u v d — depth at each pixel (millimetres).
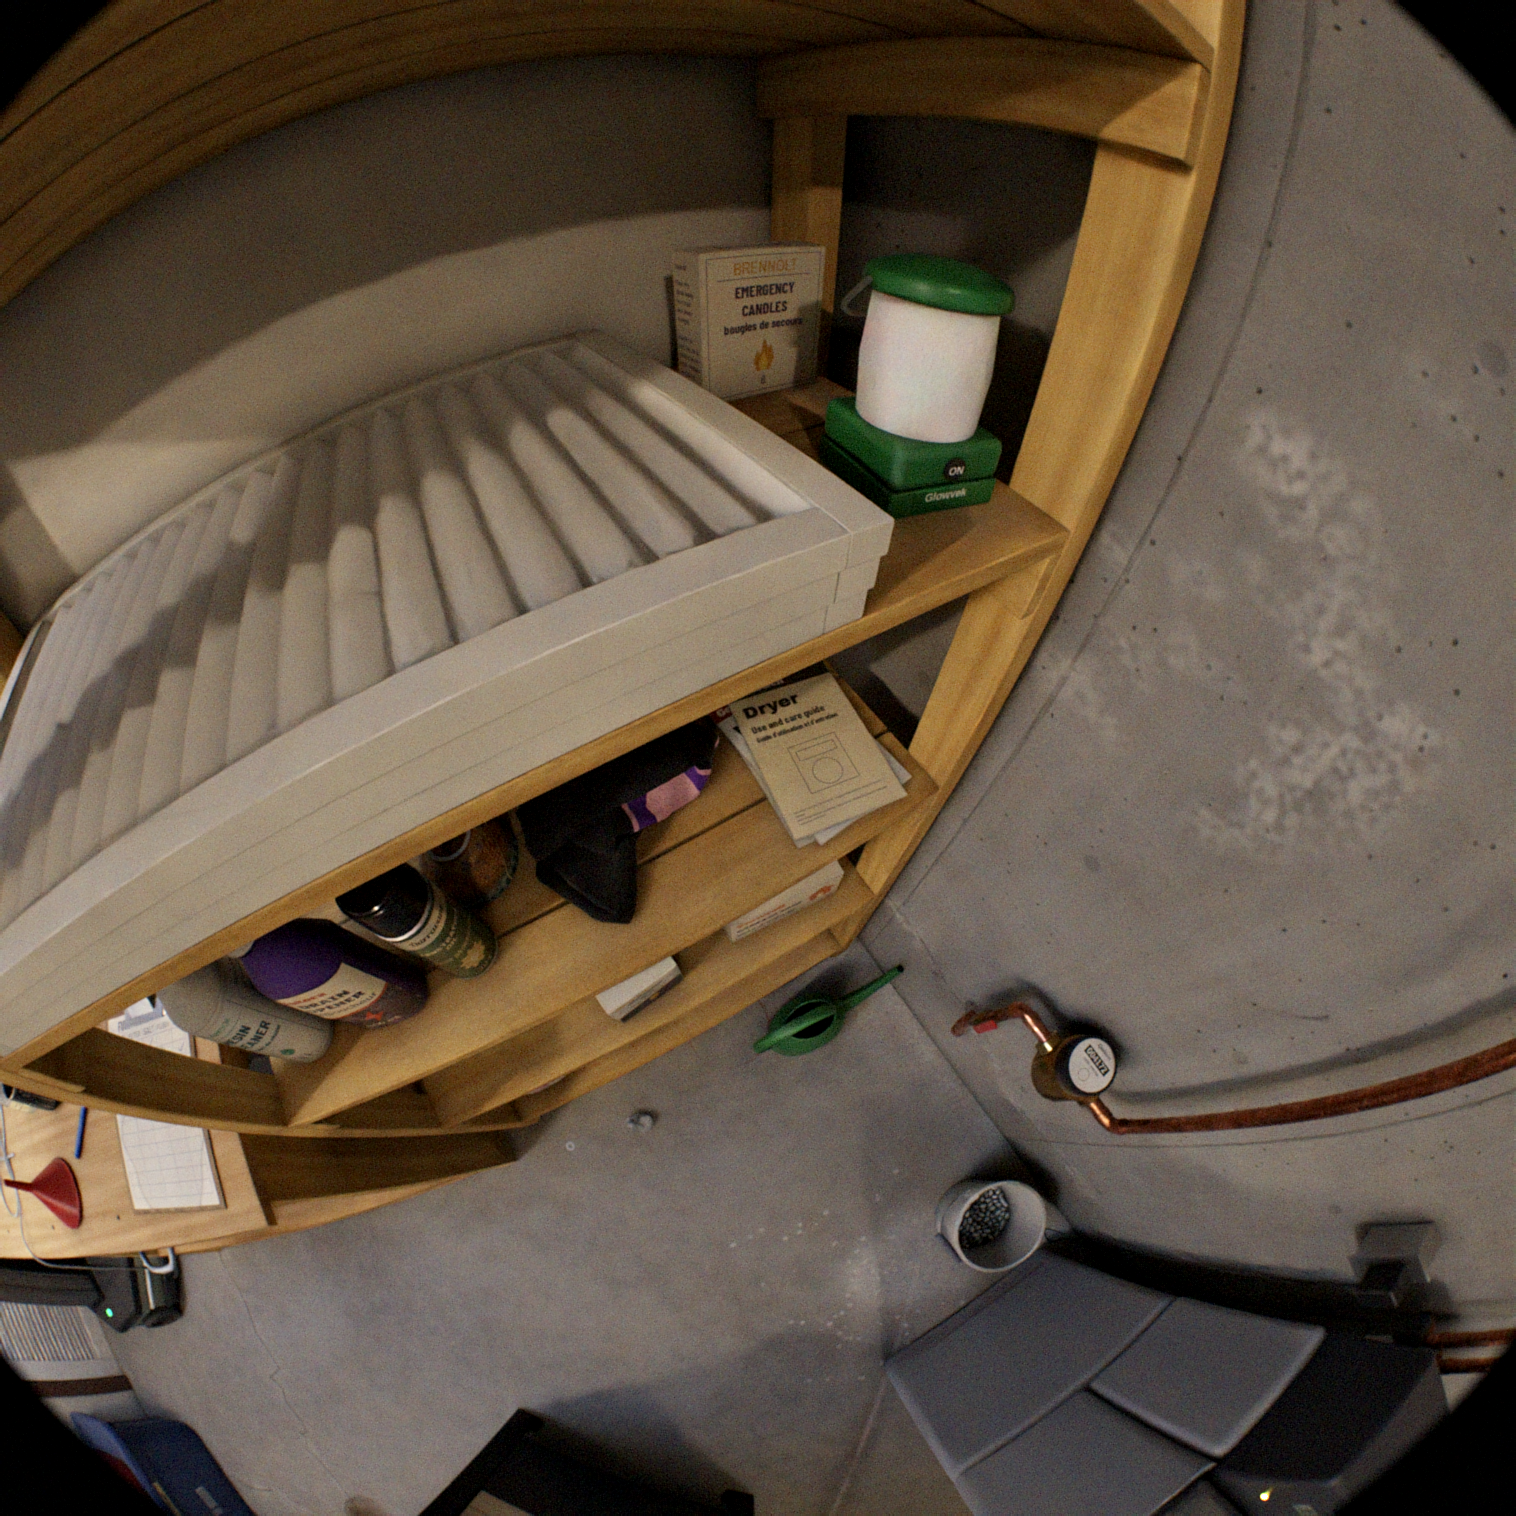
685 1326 818
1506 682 129
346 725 168
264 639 211
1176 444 299
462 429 312
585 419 332
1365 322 134
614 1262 908
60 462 191
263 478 319
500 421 323
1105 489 327
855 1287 879
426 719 175
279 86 88
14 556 191
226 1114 306
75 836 135
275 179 177
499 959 516
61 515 216
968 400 283
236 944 186
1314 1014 318
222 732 184
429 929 400
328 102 144
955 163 296
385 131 199
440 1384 622
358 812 185
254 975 307
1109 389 265
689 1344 789
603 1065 1093
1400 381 133
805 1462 567
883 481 321
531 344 405
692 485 261
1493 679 139
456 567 224
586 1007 831
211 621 212
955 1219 838
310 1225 673
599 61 228
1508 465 88
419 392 365
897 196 362
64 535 228
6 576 191
